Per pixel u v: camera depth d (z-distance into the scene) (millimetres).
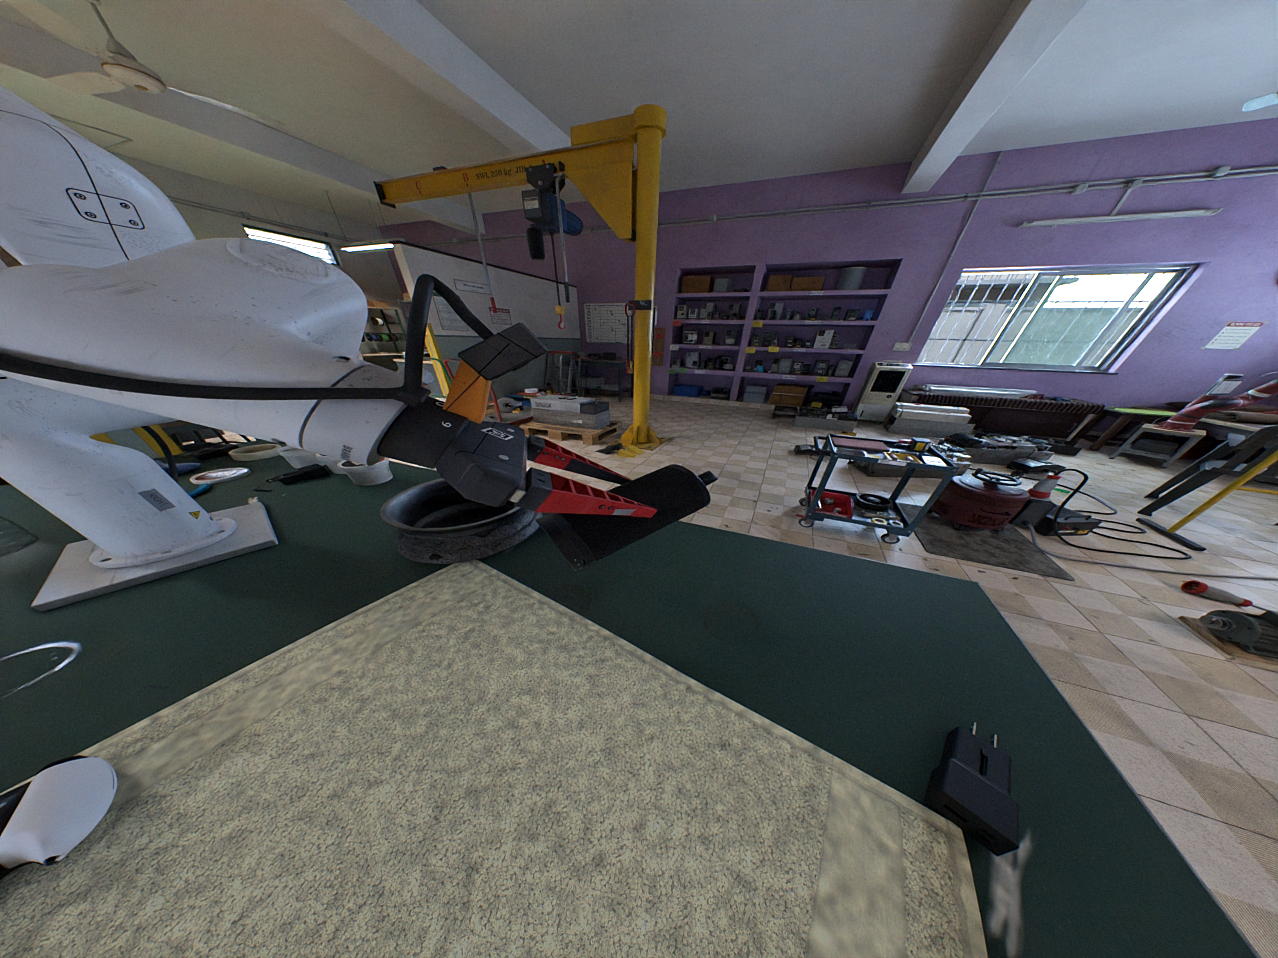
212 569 443
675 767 248
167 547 446
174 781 233
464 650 335
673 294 4477
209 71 2263
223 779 234
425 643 342
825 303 4332
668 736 268
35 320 117
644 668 322
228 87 2409
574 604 401
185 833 209
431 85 2008
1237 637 1075
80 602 384
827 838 215
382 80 2300
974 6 1691
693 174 3478
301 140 3049
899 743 270
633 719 279
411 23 1746
